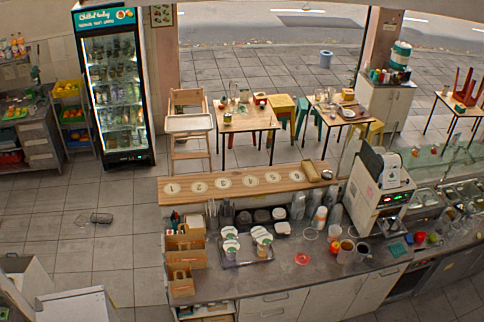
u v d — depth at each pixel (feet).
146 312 8.931
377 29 13.583
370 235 7.458
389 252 7.225
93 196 12.094
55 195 11.989
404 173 6.965
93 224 11.134
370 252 7.234
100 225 11.129
